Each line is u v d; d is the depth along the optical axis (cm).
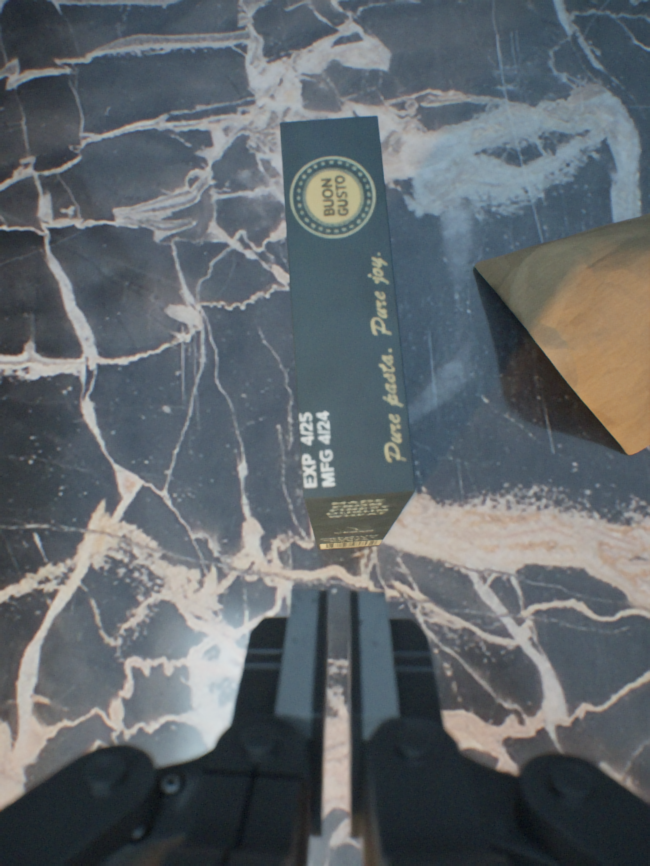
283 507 41.1
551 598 39.7
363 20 49.0
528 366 42.9
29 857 7.6
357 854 36.8
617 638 39.2
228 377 43.0
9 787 37.8
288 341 43.5
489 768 9.5
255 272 44.6
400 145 46.7
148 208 45.8
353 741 10.0
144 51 48.6
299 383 22.9
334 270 23.8
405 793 8.5
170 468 41.7
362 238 24.1
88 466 41.8
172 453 41.9
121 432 42.3
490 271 43.1
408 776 8.7
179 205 45.8
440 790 8.5
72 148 46.9
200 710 38.5
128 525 41.0
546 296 39.5
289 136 25.1
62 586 40.2
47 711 38.6
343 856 36.8
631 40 48.3
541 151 46.4
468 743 38.0
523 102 47.3
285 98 47.6
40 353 43.5
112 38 48.9
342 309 23.5
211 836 7.9
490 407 42.4
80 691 38.9
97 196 46.0
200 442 42.1
